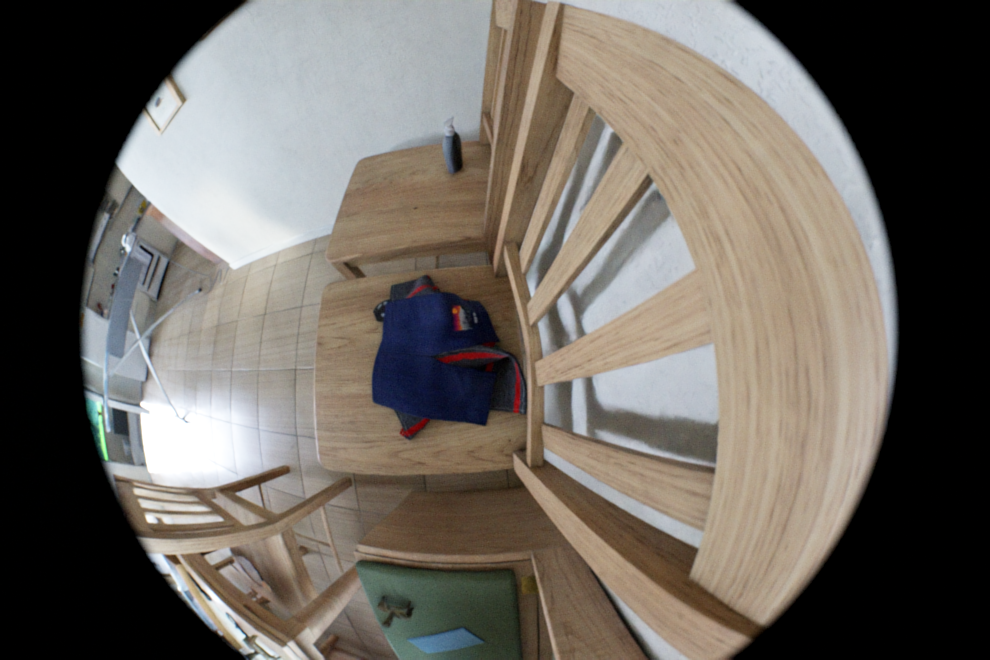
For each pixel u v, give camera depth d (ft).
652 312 0.376
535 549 1.248
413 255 1.967
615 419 0.887
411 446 1.387
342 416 1.437
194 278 3.788
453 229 1.788
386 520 1.727
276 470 2.339
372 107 1.808
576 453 0.689
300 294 3.365
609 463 0.503
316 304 3.301
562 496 0.626
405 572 1.113
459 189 1.907
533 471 0.929
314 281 3.415
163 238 3.662
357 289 1.680
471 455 1.369
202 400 2.851
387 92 1.677
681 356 0.505
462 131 2.361
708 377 0.406
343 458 1.358
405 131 2.233
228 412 2.815
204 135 0.908
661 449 0.568
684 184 0.250
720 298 0.226
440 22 0.996
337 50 0.989
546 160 0.771
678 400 0.513
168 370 3.031
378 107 1.830
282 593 0.865
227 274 3.649
